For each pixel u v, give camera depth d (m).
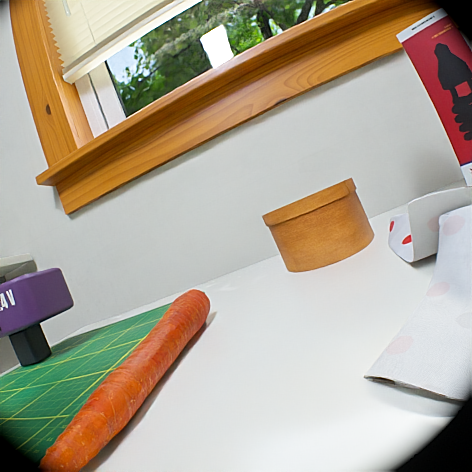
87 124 0.607
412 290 0.116
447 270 0.096
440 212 0.114
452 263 0.096
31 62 0.563
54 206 0.579
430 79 0.242
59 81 0.561
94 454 0.080
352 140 0.432
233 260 0.488
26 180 0.597
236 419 0.083
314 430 0.066
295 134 0.454
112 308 0.553
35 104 0.562
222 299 0.256
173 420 0.096
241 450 0.069
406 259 0.150
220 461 0.067
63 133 0.545
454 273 0.093
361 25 0.405
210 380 0.116
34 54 0.561
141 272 0.533
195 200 0.501
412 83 0.404
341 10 0.380
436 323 0.075
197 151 0.496
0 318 0.251
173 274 0.517
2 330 0.251
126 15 0.548
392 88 0.413
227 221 0.488
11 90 0.603
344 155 0.437
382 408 0.062
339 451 0.055
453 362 0.059
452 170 0.396
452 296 0.084
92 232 0.557
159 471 0.070
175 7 0.508
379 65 0.415
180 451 0.077
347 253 0.216
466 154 0.237
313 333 0.120
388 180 0.422
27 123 0.592
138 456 0.080
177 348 0.149
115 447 0.089
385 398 0.065
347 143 0.435
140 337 0.230
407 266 0.144
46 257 0.591
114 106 0.604
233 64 0.424
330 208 0.218
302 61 0.431
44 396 0.163
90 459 0.085
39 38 0.557
